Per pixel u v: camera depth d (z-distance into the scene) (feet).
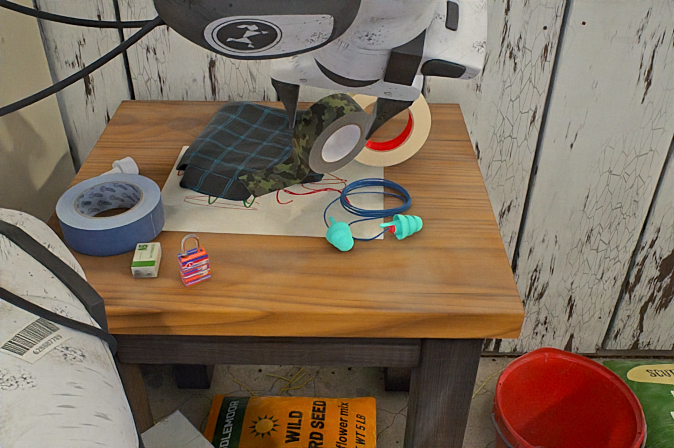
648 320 4.682
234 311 2.319
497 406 3.545
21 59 3.133
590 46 3.503
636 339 4.795
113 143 3.262
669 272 4.418
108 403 1.066
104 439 1.003
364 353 2.625
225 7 1.077
